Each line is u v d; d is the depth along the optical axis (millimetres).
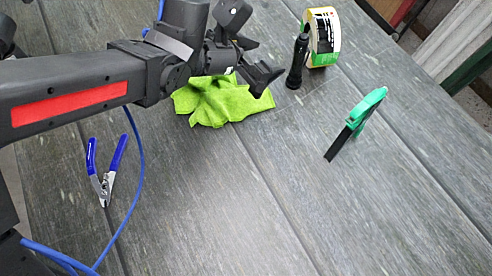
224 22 427
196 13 390
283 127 629
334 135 619
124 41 362
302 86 675
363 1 1704
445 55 1333
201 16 397
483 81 1502
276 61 708
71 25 775
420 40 1729
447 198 556
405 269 504
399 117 634
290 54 717
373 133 619
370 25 754
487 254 512
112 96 309
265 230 537
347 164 590
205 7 396
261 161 596
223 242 529
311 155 600
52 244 534
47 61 263
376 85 672
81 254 525
